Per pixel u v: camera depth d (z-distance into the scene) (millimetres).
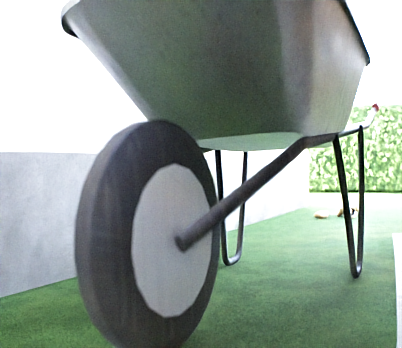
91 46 728
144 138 534
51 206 1091
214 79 650
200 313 649
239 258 1296
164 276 561
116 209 485
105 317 489
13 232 972
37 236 1046
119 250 487
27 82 990
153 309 543
